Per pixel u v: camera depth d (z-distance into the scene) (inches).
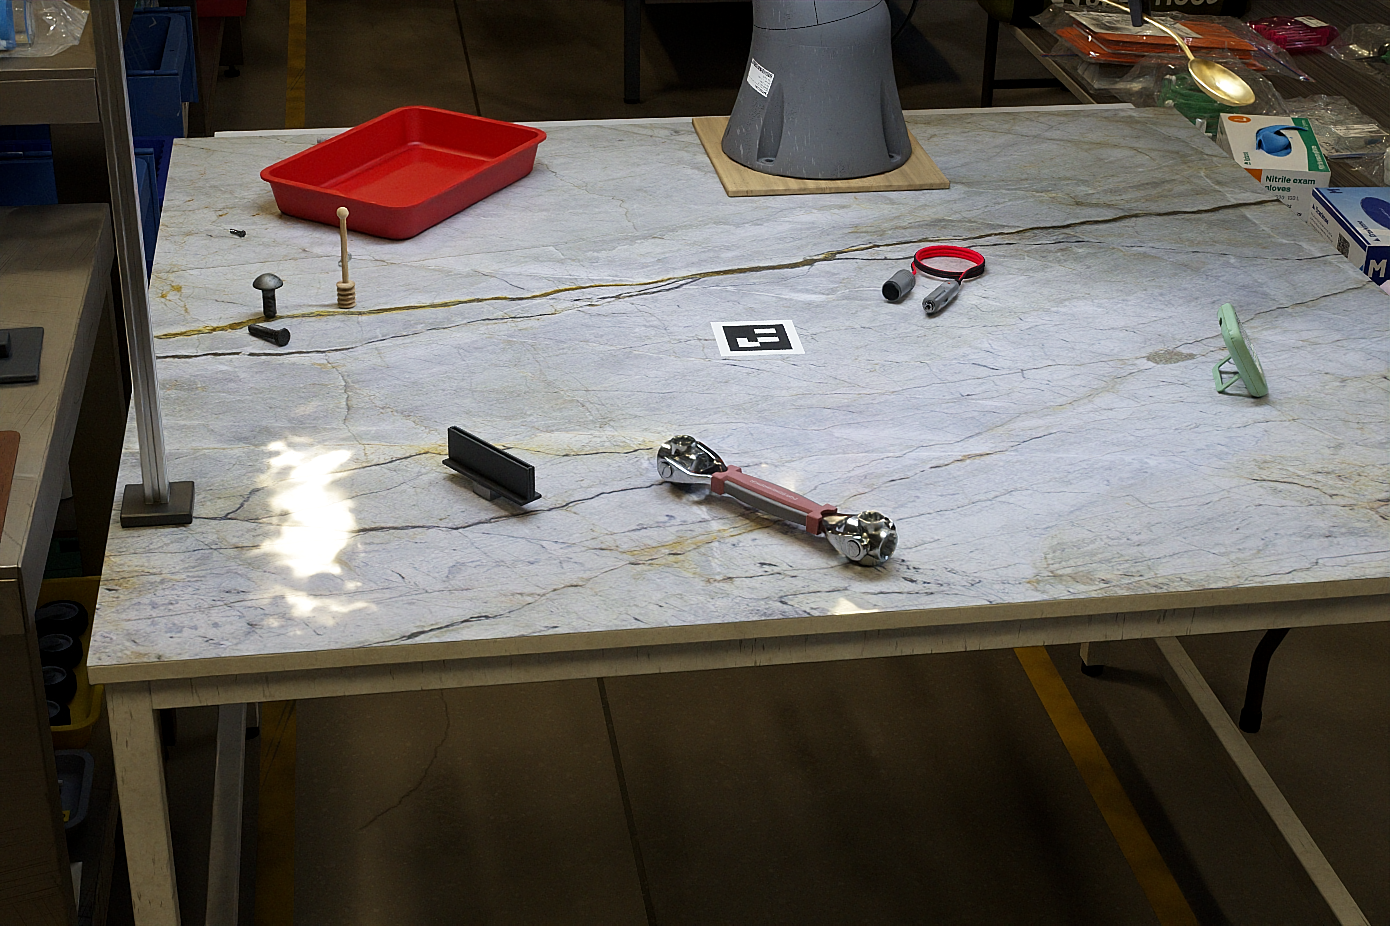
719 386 83.18
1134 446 79.32
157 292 90.24
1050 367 85.42
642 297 90.89
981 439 79.57
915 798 119.15
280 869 112.38
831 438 79.37
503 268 93.44
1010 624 69.98
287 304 89.41
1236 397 83.30
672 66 241.24
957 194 103.00
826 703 127.39
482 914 109.50
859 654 69.55
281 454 77.27
